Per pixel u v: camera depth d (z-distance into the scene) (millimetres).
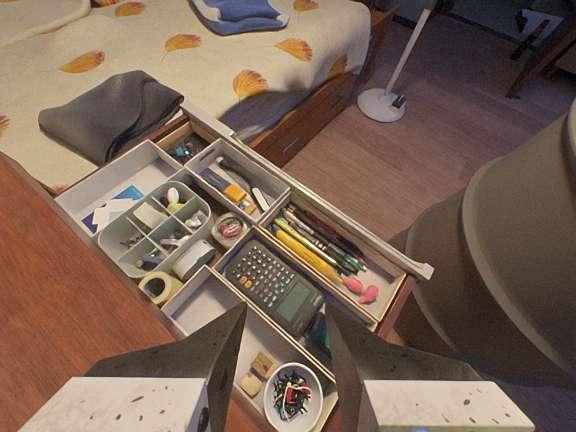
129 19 849
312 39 878
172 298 311
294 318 341
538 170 419
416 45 1953
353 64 1155
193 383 60
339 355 89
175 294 313
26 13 790
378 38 1408
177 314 346
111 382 60
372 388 60
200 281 357
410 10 1949
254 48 819
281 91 814
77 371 217
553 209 379
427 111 1578
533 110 1665
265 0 962
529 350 475
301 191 399
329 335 110
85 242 276
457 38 2055
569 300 372
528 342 463
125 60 741
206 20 830
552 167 394
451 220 624
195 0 848
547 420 845
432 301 679
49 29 781
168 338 234
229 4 788
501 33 2152
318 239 401
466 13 2290
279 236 389
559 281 377
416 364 70
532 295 421
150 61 748
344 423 80
